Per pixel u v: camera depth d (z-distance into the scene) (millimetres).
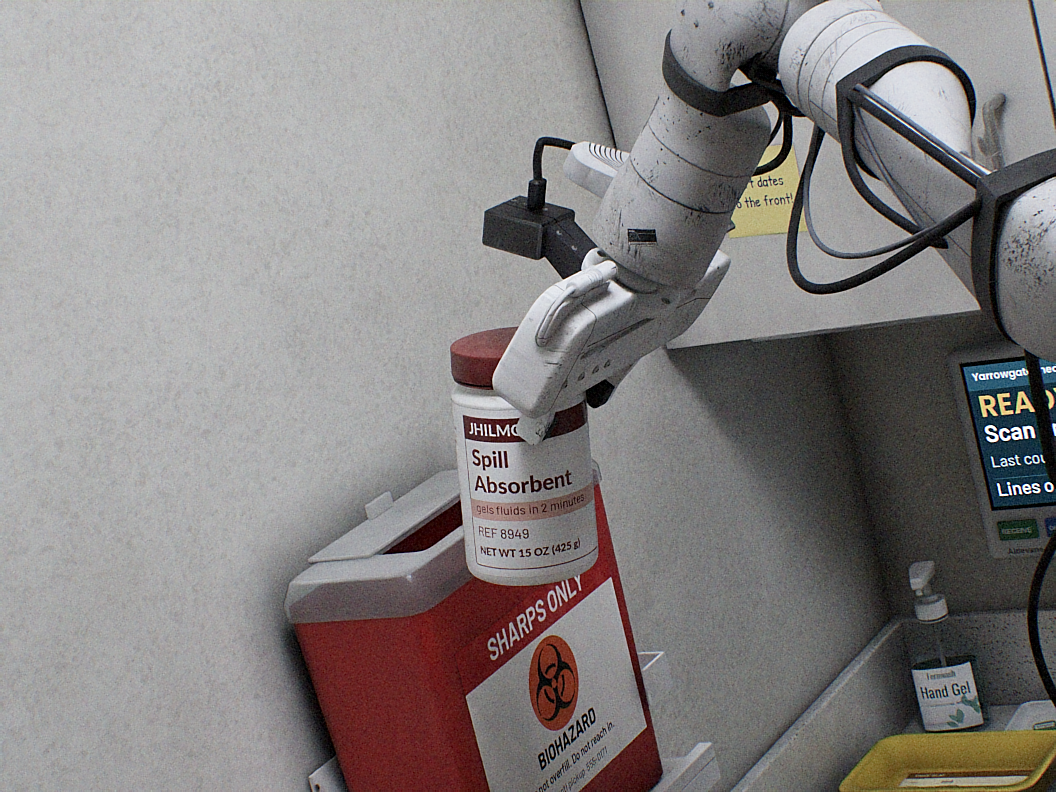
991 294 1172
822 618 2453
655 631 2176
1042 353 1163
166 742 1626
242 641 1702
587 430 1588
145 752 1608
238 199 1746
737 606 2307
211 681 1671
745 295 2178
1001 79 2003
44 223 1578
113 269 1629
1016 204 1145
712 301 2196
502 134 2046
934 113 1240
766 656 2346
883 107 1243
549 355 1449
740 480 2336
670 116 1435
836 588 2486
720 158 1435
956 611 2554
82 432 1589
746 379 2367
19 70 1572
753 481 2358
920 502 2535
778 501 2398
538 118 2096
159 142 1680
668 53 1427
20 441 1541
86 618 1575
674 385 2248
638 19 2143
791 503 2421
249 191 1758
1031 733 2369
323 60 1847
